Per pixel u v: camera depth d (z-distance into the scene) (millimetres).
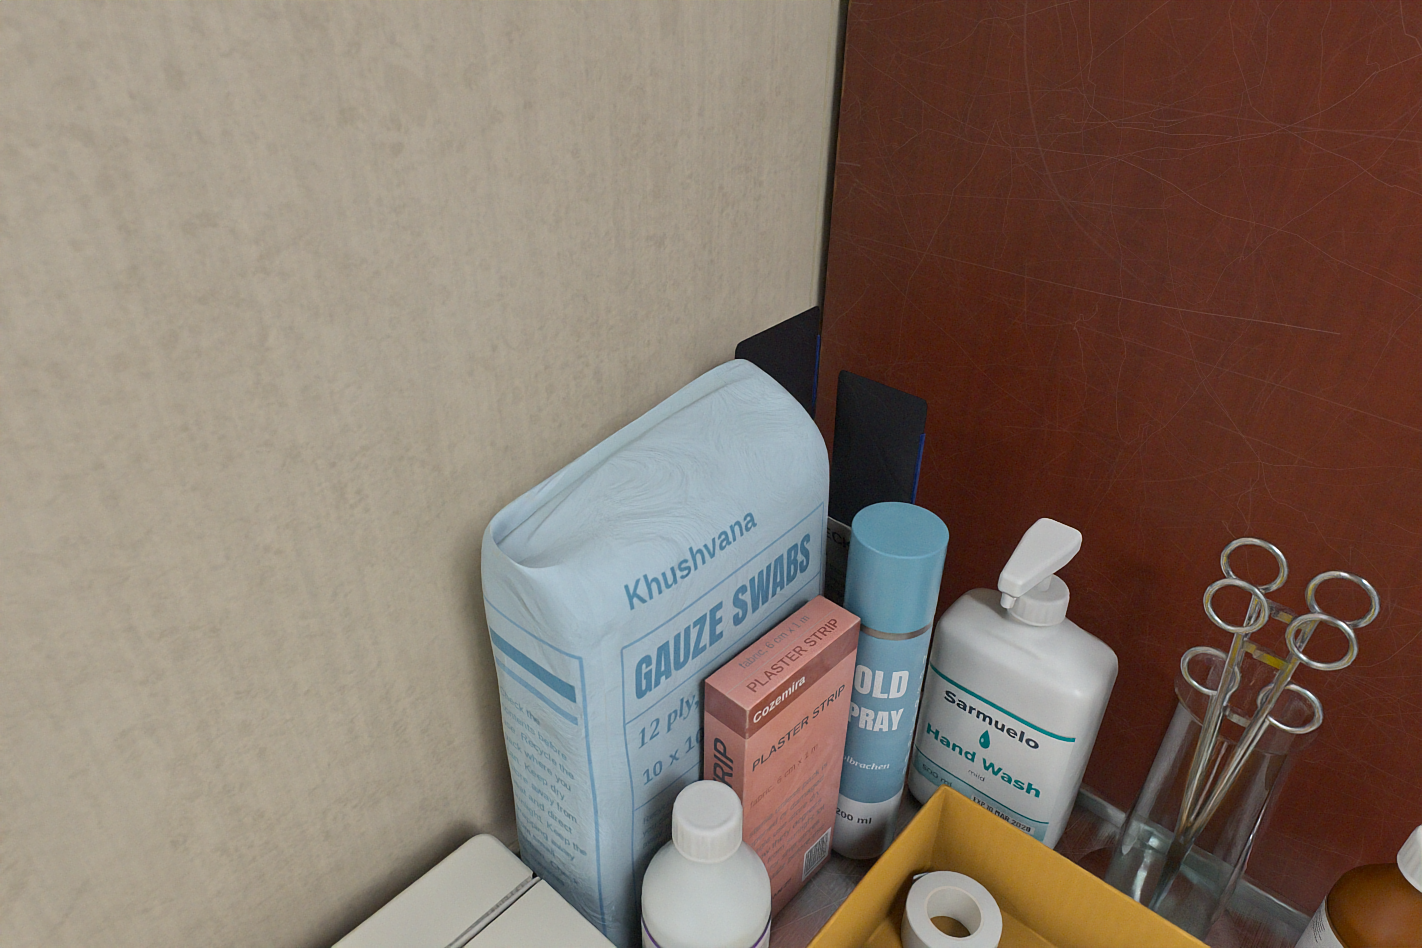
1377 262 408
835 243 593
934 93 510
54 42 271
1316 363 439
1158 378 491
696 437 423
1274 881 566
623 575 365
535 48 393
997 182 506
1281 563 367
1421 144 382
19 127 272
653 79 449
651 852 451
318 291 360
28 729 338
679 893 395
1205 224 447
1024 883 498
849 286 599
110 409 319
